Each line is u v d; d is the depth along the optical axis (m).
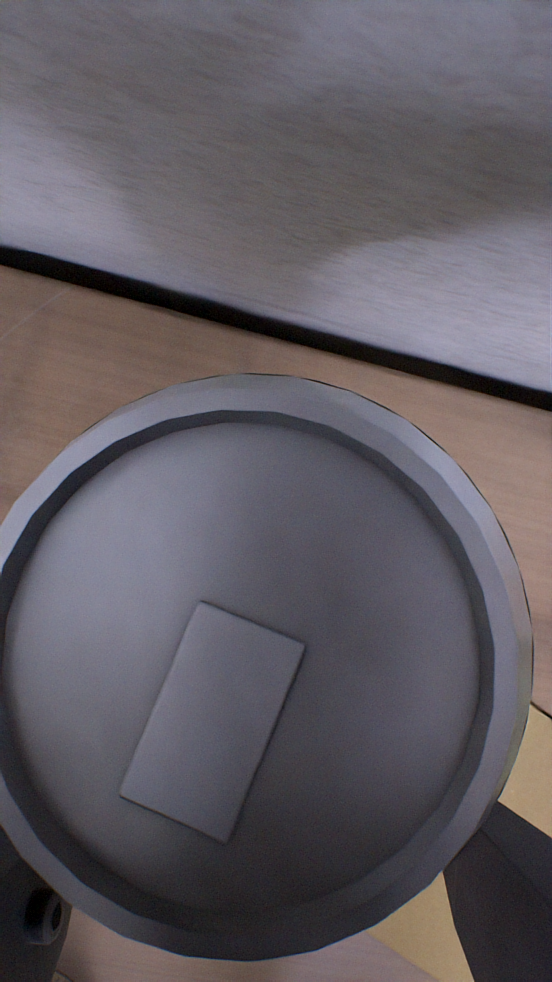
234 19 0.090
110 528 0.081
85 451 0.078
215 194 0.157
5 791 0.074
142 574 0.080
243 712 0.077
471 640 0.078
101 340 0.274
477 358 0.269
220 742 0.076
